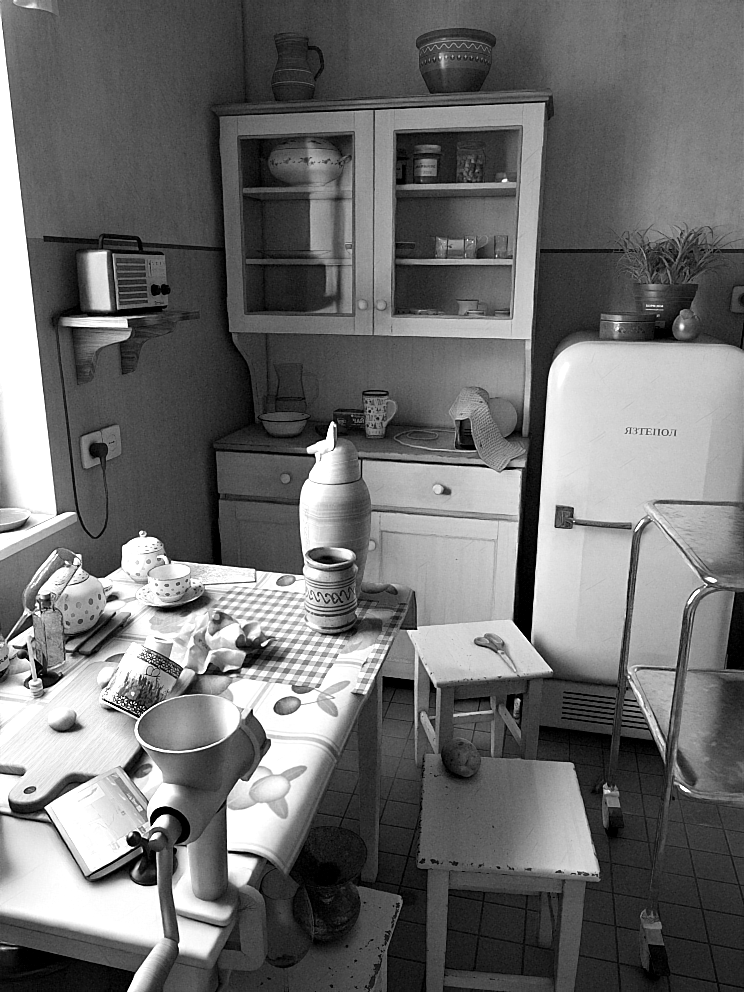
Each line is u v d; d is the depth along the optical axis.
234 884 0.879
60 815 0.979
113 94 1.927
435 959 1.434
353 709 1.266
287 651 1.434
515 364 2.683
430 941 1.423
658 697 1.848
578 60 2.424
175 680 1.175
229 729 0.814
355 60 2.577
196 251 2.415
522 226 2.288
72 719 1.159
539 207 2.281
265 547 2.611
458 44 2.221
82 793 1.011
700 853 1.978
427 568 2.492
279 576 1.779
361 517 1.546
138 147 2.054
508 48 2.461
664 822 1.562
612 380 2.071
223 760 0.830
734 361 1.999
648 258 2.270
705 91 2.366
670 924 1.763
